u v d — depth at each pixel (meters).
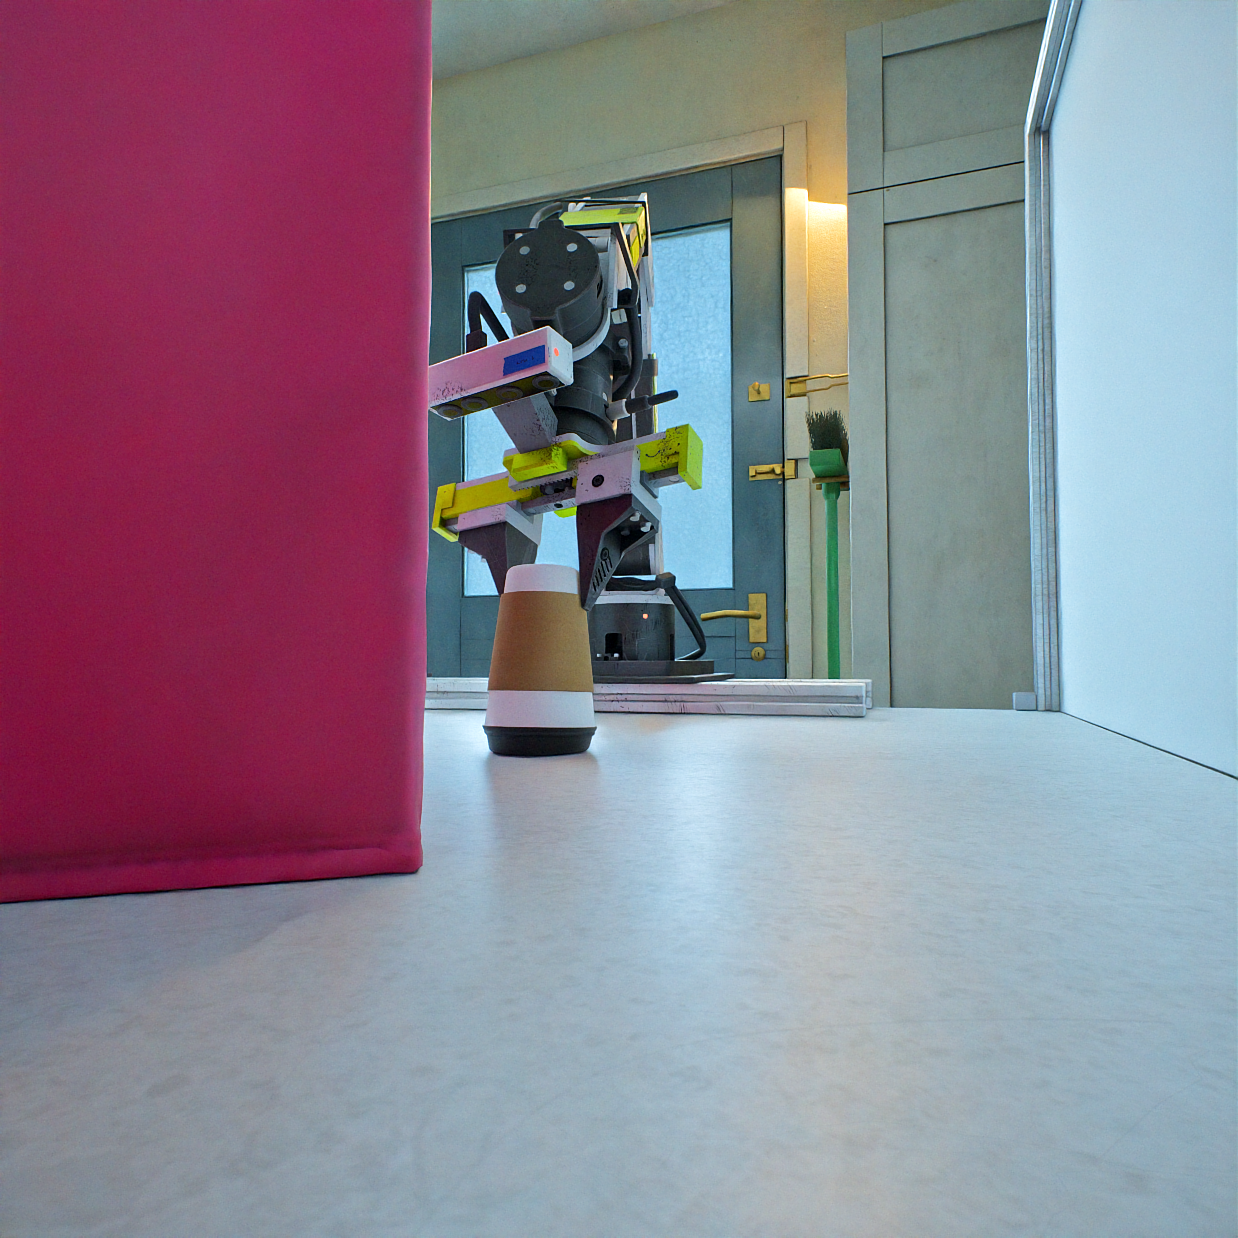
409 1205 0.085
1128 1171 0.091
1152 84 0.502
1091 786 0.358
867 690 0.886
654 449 0.502
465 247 2.173
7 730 0.190
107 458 0.195
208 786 0.200
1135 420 0.543
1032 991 0.139
